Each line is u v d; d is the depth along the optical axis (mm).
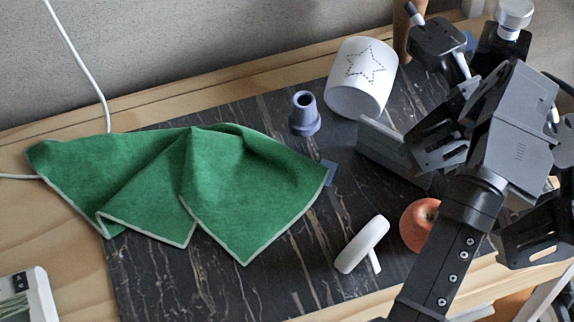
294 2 941
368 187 867
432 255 555
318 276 809
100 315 792
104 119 935
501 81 599
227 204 853
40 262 828
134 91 987
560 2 1128
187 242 832
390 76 884
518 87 587
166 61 957
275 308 790
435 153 689
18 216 861
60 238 844
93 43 885
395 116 921
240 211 847
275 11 944
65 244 840
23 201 872
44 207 867
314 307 789
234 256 818
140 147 898
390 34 999
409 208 794
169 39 924
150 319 786
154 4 865
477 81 681
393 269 810
